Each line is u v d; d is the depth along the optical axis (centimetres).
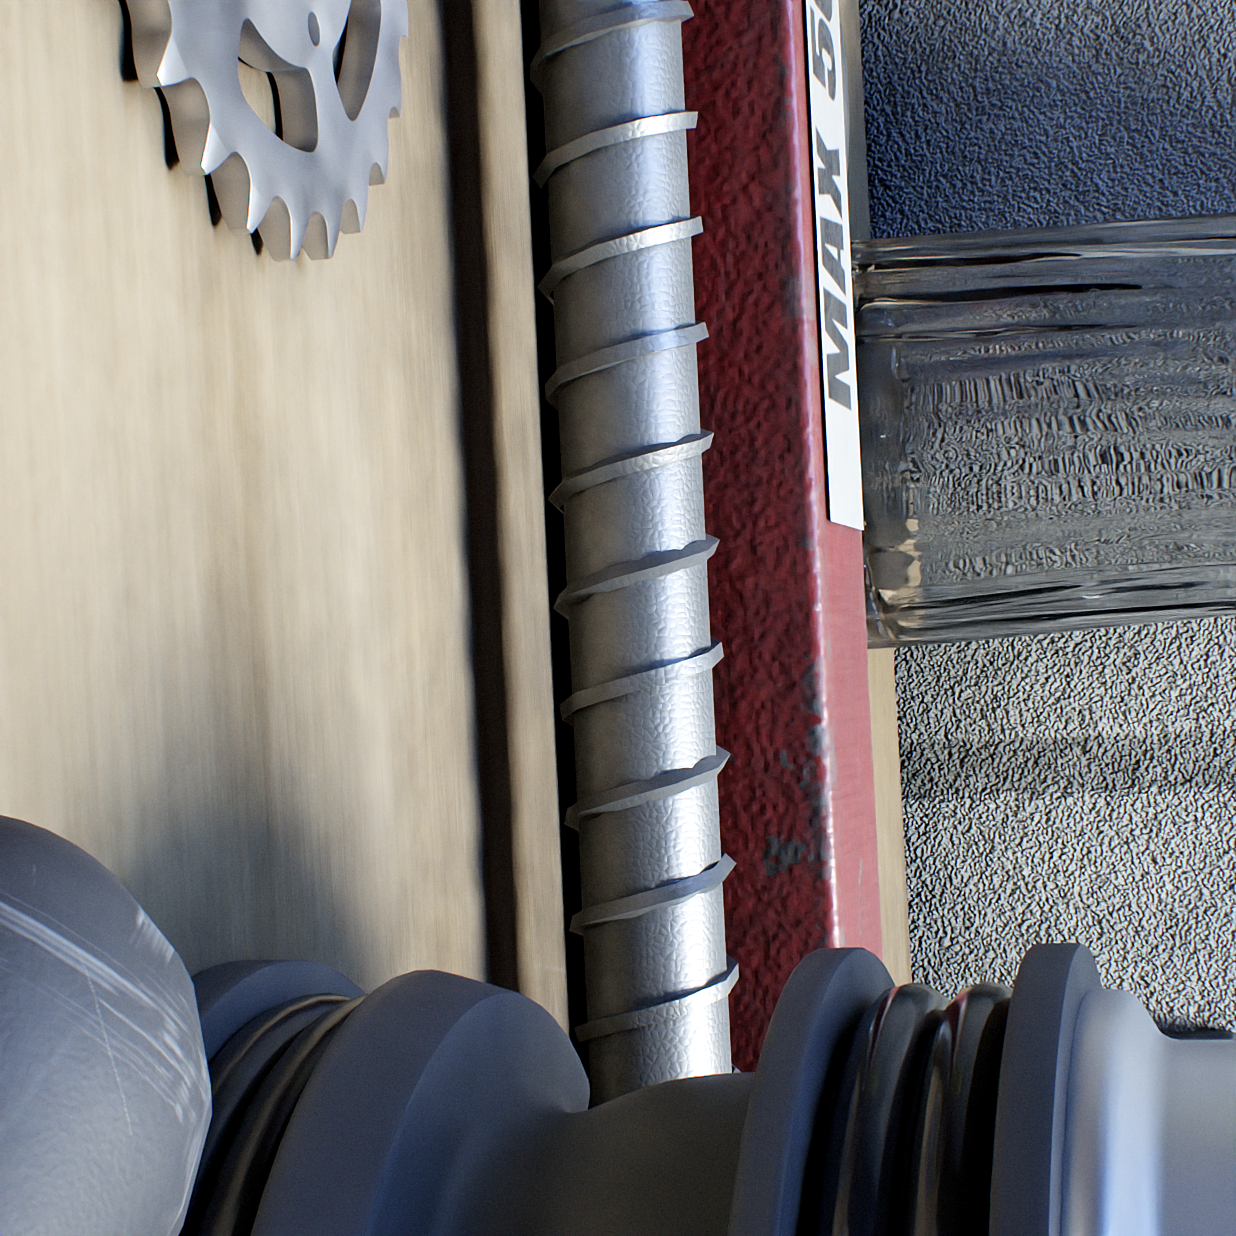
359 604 24.4
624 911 26.7
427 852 26.0
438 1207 18.4
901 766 58.5
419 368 26.5
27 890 10.4
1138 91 56.8
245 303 22.1
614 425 27.0
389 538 25.3
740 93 30.1
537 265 31.0
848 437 31.7
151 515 20.0
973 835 58.1
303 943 22.6
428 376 26.8
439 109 27.6
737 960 30.0
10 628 17.8
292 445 23.0
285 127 23.0
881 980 20.6
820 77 31.0
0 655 17.6
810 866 29.8
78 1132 10.1
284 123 23.0
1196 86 56.5
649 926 26.8
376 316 25.3
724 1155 18.2
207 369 21.3
